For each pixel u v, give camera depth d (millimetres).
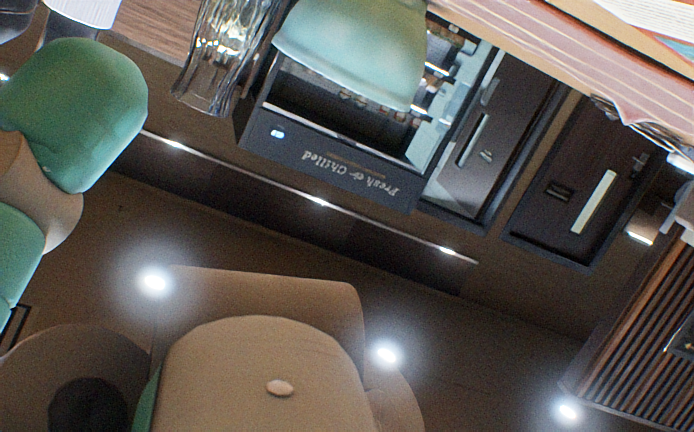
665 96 413
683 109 436
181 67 4564
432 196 6724
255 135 4069
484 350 5052
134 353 72
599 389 3269
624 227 5830
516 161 5476
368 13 625
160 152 4736
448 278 5649
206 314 68
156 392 59
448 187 6220
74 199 133
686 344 3232
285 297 72
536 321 6051
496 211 5505
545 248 5782
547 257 5788
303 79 4653
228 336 62
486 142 5894
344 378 61
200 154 4793
